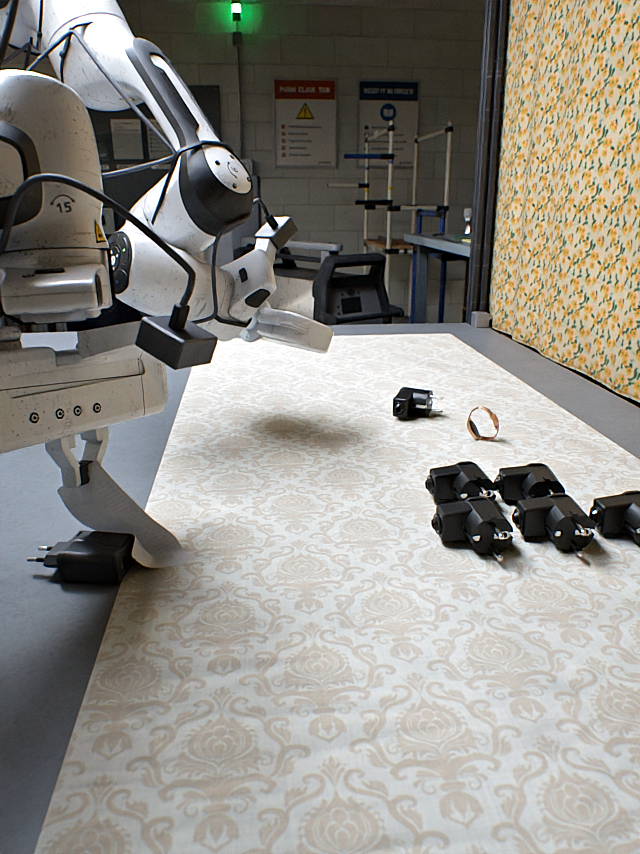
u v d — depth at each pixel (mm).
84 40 757
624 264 1069
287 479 759
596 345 1173
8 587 546
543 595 533
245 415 985
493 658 459
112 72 752
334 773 366
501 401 1051
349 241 5271
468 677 441
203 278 774
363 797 351
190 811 342
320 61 4806
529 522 611
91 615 510
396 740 389
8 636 484
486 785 357
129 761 374
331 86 4867
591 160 1144
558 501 615
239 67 4757
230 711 412
